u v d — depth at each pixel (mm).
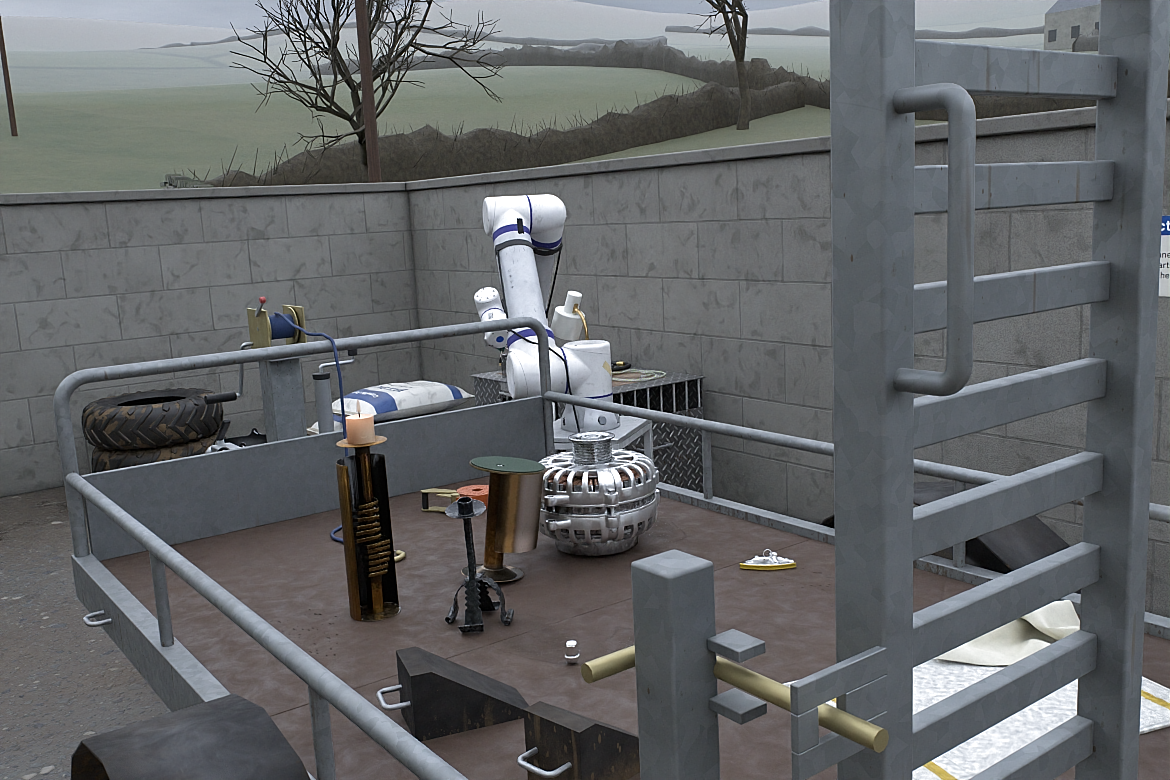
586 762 1312
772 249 3883
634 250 4518
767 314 3950
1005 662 1631
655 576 677
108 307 5186
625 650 724
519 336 3459
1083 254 2951
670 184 4276
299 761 1268
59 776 2393
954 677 1605
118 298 5209
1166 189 2750
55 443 5112
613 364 4600
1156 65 768
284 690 1688
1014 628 1707
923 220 3350
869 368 629
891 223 610
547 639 1836
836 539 669
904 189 613
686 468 4212
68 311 5081
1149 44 762
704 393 4294
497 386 4412
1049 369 785
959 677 1604
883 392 624
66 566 3908
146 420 4669
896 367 627
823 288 3717
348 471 1989
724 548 2269
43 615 3415
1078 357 3006
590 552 2238
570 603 1998
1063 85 740
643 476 2218
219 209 5451
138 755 1261
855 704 640
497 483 2118
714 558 2209
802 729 612
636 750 1382
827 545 2254
